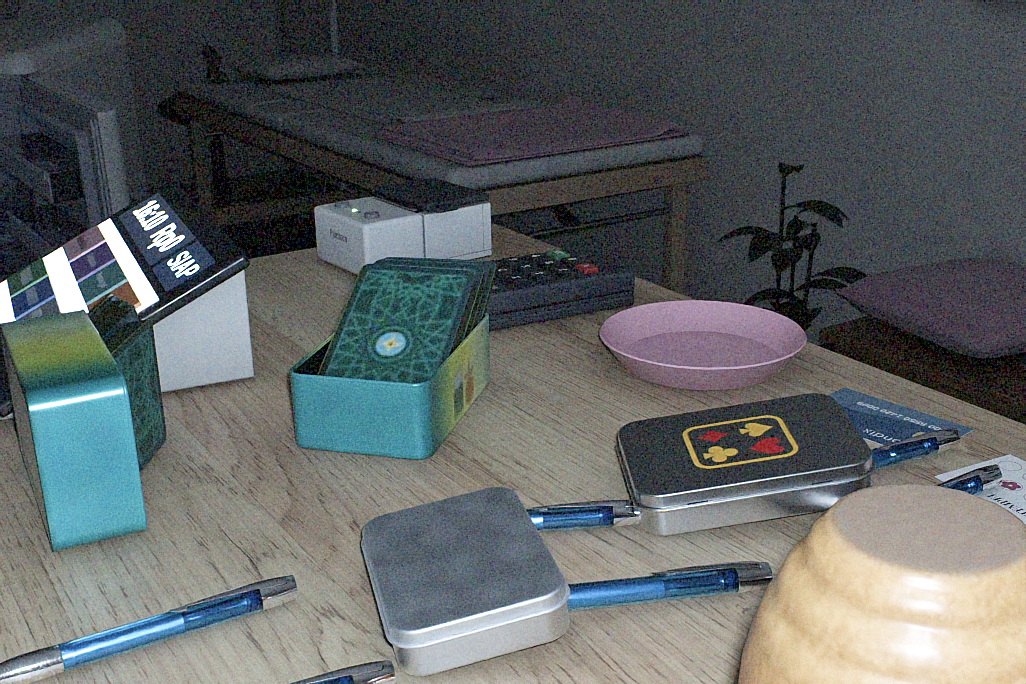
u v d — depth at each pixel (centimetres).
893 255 260.3
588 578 53.4
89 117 247.7
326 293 93.6
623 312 81.6
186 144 509.5
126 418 55.6
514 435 67.9
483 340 73.4
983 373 199.7
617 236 343.5
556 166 266.9
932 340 208.4
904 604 29.9
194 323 73.8
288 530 58.0
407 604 47.5
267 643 49.1
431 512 54.0
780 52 276.7
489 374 75.2
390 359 68.4
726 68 292.8
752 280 299.7
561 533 57.3
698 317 83.0
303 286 95.5
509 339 82.9
